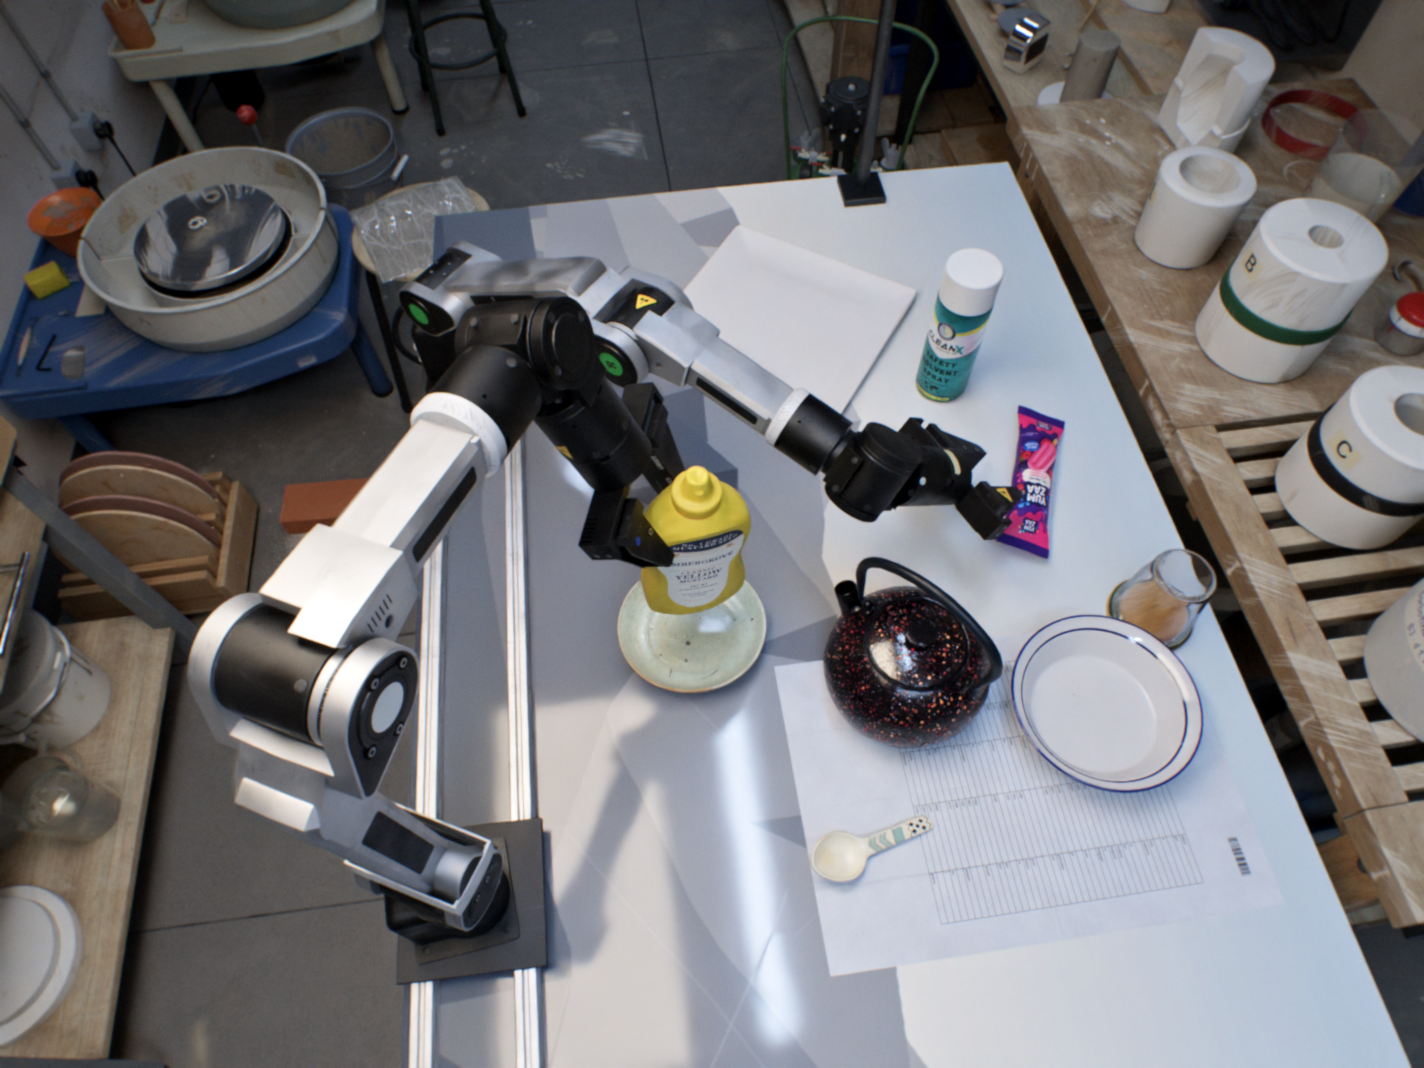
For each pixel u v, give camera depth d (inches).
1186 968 30.21
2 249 75.19
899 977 30.26
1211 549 60.96
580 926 31.25
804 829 32.79
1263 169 52.56
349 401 88.24
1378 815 33.73
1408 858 32.92
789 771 33.88
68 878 58.18
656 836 32.76
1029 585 37.64
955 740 34.36
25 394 68.37
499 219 49.53
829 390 42.62
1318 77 60.07
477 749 34.49
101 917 56.96
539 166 105.72
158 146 104.09
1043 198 53.23
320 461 84.64
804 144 82.29
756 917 31.31
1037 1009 29.69
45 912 55.67
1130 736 33.83
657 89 112.98
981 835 32.56
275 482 83.52
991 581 37.77
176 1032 60.63
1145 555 38.27
